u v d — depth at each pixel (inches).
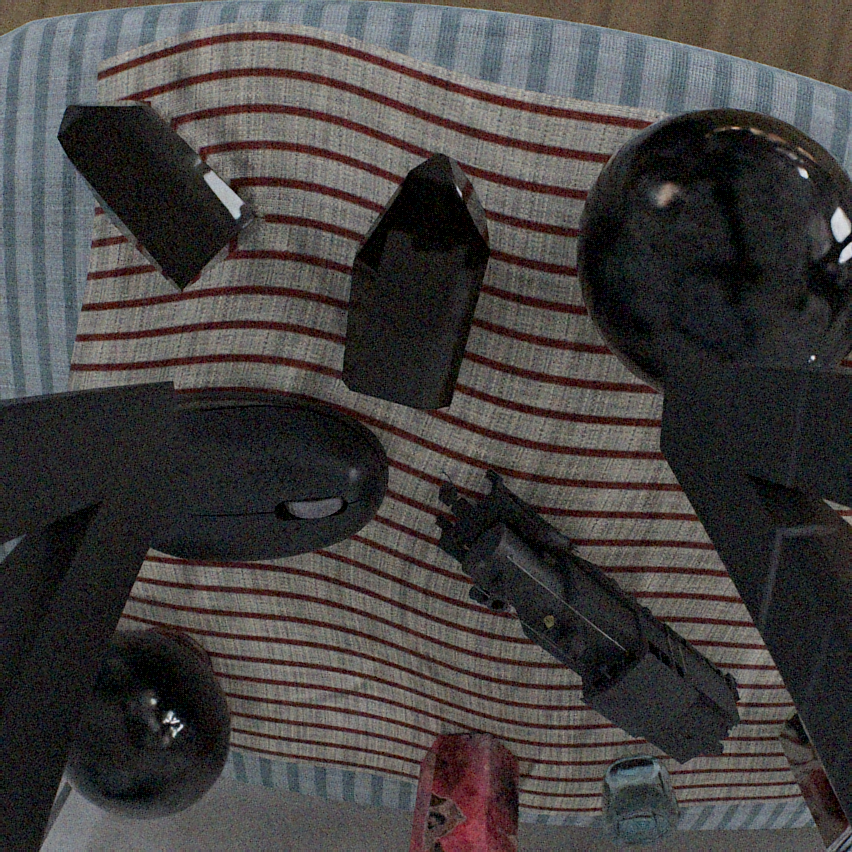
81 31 7.40
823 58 12.44
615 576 10.63
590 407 9.47
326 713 12.19
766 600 2.29
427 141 8.02
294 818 19.06
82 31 7.40
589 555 10.49
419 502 10.22
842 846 8.12
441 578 10.78
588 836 19.75
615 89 7.67
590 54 7.52
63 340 9.35
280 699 12.12
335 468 8.83
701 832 20.05
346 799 13.47
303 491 8.76
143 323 9.16
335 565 10.77
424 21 7.45
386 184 8.29
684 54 7.47
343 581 10.89
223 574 10.97
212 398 9.12
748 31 12.37
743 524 2.43
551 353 9.17
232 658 11.76
